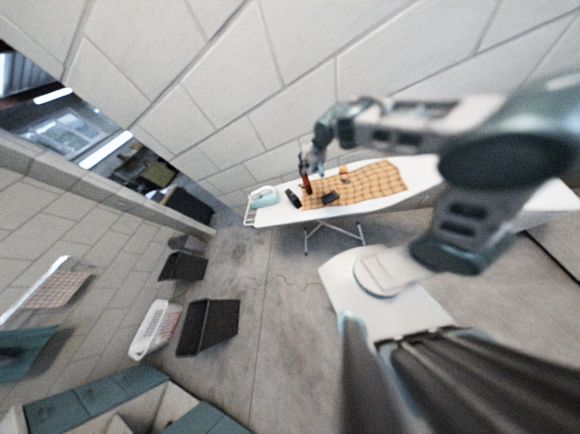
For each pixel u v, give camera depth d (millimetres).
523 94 145
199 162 968
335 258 553
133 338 1742
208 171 1038
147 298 1899
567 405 138
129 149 5445
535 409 140
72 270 1431
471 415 155
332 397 923
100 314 1545
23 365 1093
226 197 1328
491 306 835
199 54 518
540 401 145
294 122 685
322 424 889
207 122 723
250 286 1612
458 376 210
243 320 1444
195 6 434
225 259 2039
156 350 1755
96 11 462
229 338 1416
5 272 1169
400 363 287
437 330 355
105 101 688
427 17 419
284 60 509
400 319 395
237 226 2325
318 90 574
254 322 1383
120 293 1690
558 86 130
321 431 878
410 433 751
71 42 529
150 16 459
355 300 459
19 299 1153
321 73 531
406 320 389
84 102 4688
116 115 741
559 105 122
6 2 466
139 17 463
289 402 1000
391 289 380
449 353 261
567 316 728
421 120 192
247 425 1041
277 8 423
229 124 723
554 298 767
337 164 885
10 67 2738
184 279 1816
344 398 107
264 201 891
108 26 486
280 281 1476
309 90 576
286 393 1028
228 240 2239
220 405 1174
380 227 1308
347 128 268
